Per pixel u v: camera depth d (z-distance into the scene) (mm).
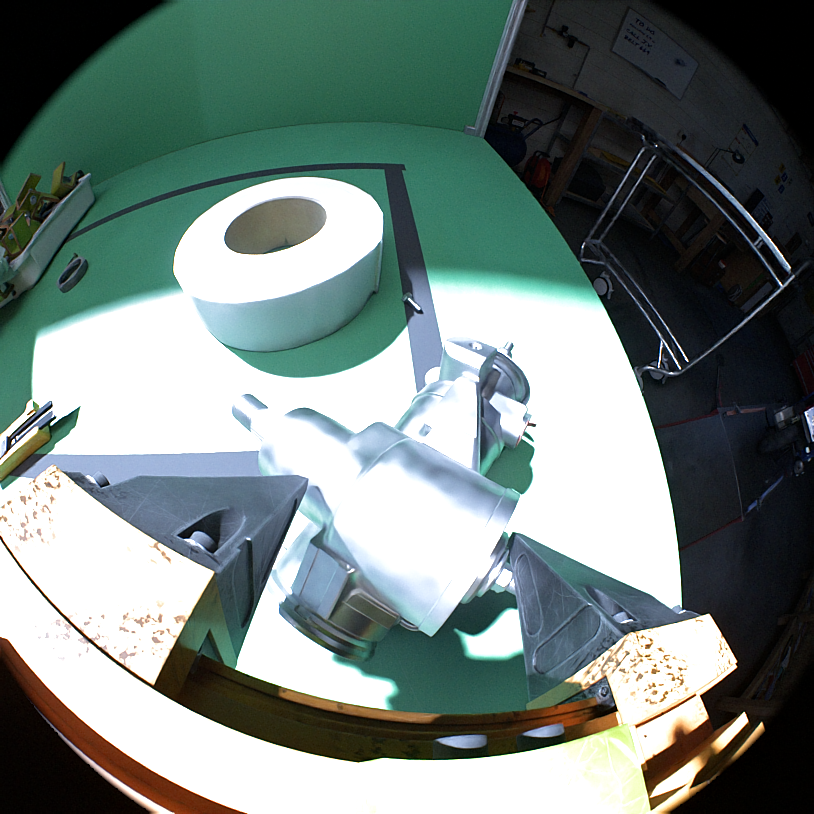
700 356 824
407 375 208
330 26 211
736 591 838
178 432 169
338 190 206
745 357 1692
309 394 193
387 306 230
